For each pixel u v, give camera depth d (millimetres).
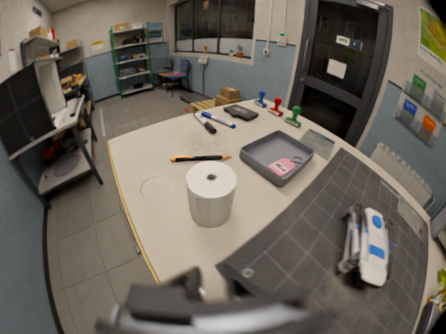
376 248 138
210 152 386
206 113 522
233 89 2354
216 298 165
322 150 414
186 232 236
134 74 3440
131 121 2548
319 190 296
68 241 965
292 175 308
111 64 3238
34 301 357
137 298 57
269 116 565
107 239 1055
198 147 400
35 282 483
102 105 3341
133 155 372
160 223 245
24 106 620
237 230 241
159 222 246
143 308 52
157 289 63
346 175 332
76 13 1756
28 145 764
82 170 1271
